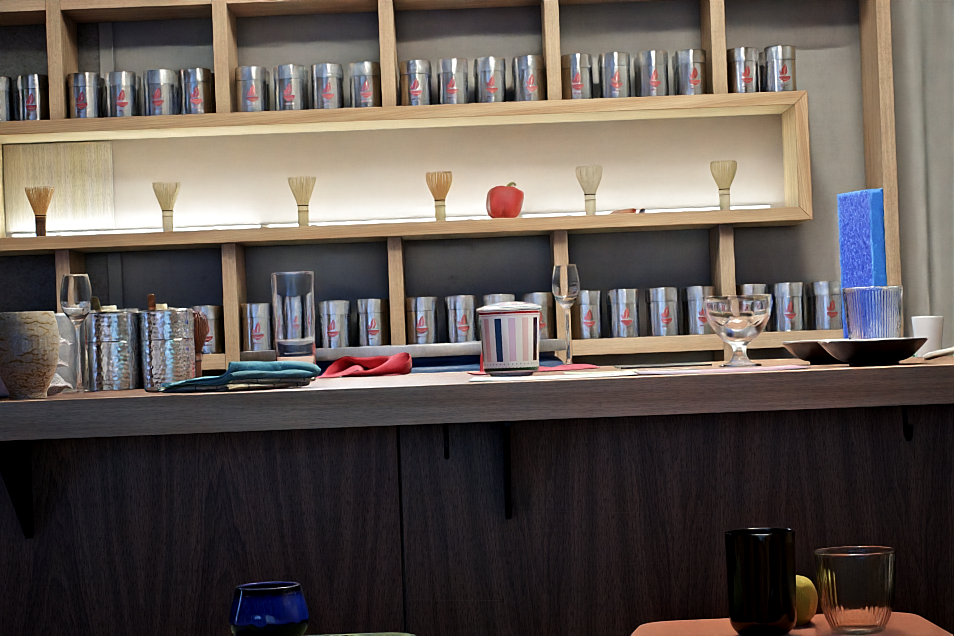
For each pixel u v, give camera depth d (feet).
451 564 9.606
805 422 9.622
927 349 10.668
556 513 9.611
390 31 15.468
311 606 9.600
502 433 9.406
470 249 16.145
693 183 15.970
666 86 15.542
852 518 9.619
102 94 15.806
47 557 9.594
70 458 9.598
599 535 9.611
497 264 16.146
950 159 15.874
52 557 9.594
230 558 9.599
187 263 16.130
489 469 9.610
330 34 16.151
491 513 9.609
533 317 9.959
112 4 15.460
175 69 16.141
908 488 9.622
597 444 9.614
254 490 9.602
